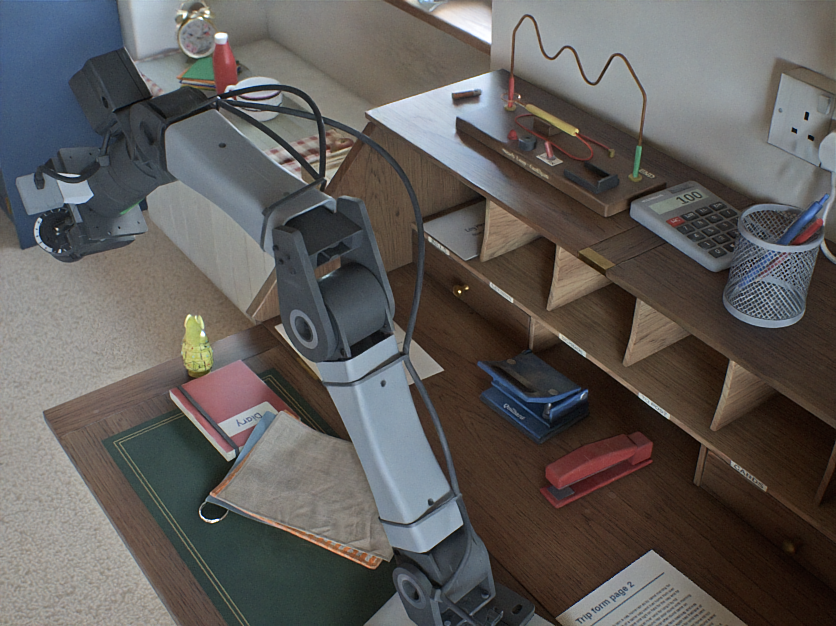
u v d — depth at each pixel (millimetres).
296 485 1263
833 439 1227
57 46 2858
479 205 1641
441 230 1585
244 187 931
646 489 1264
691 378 1315
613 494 1257
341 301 911
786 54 1203
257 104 1007
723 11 1255
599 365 1344
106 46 2938
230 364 1433
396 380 956
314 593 1144
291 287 908
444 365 1450
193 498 1256
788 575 1160
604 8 1413
